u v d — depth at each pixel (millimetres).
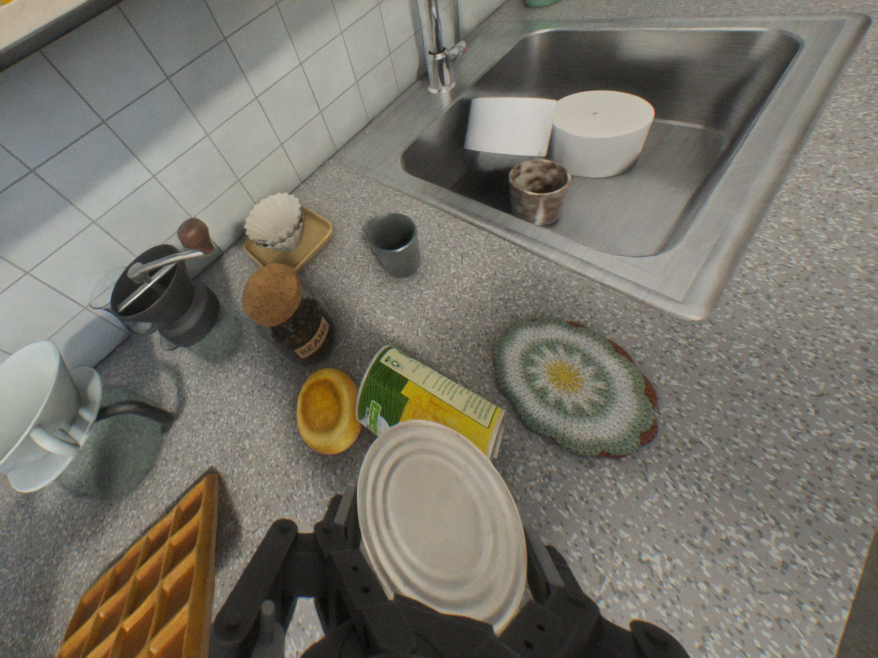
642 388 269
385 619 98
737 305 287
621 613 211
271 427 367
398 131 635
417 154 618
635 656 102
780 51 459
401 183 537
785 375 250
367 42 619
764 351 263
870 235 284
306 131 610
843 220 297
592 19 632
